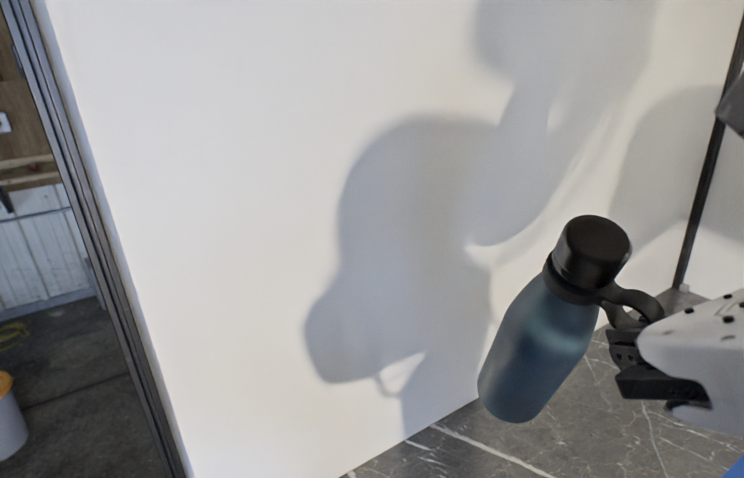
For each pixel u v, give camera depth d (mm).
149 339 536
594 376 1005
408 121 630
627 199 1016
